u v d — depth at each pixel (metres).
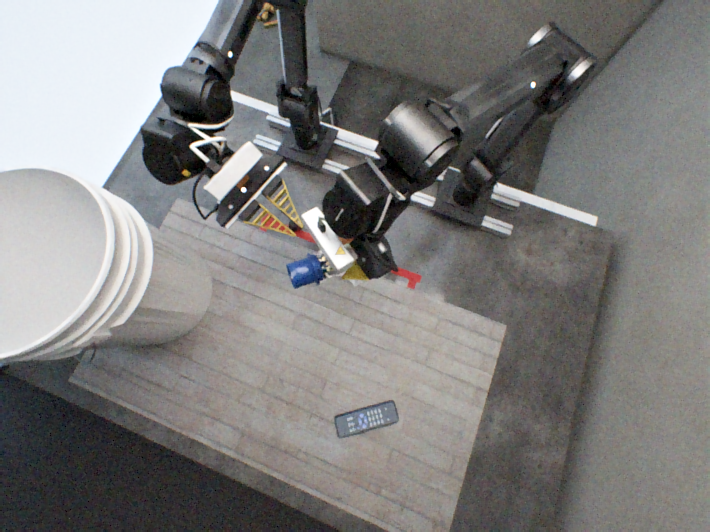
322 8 1.615
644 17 1.172
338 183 0.315
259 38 1.895
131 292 0.515
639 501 0.553
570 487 0.706
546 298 0.791
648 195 0.811
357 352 0.761
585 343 0.764
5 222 0.551
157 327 0.636
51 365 0.759
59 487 0.495
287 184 0.873
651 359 0.630
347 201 0.317
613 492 0.605
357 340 0.768
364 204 0.302
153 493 0.560
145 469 0.613
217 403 0.735
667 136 0.826
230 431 0.720
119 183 0.877
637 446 0.592
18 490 0.462
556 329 0.772
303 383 0.744
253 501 0.649
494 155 0.619
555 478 0.694
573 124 1.455
